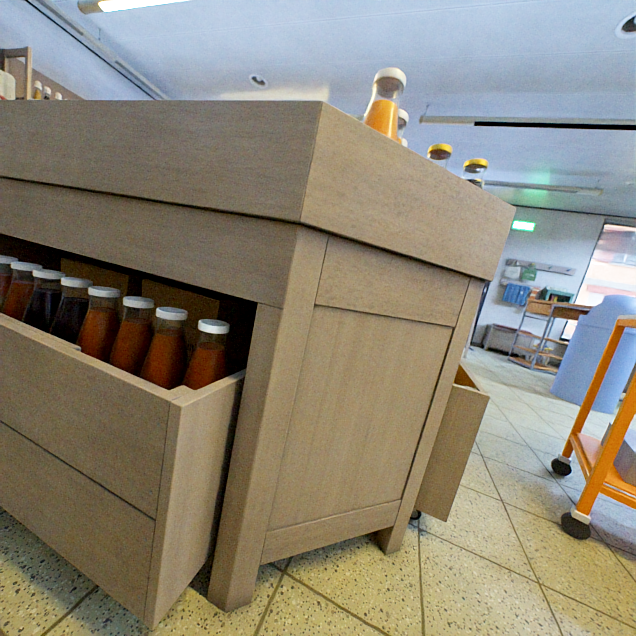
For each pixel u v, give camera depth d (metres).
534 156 3.212
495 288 4.940
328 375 0.476
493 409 1.907
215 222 0.429
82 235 0.537
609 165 3.077
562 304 3.523
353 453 0.551
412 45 2.133
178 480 0.372
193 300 0.671
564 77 2.124
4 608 0.452
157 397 0.355
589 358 2.466
